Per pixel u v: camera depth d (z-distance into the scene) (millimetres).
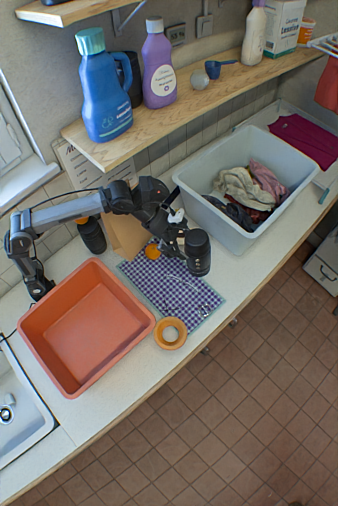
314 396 1555
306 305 1845
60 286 897
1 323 985
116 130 695
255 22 740
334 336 1722
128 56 650
